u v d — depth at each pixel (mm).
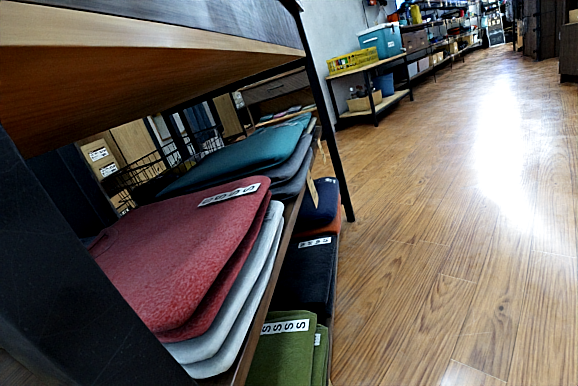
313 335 401
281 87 2111
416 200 1042
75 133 449
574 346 423
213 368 188
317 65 2208
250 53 340
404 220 954
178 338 171
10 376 261
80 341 75
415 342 547
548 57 2678
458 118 1759
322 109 875
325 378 399
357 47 2602
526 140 1174
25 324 63
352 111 2370
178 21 185
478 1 5409
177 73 284
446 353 503
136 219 393
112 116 440
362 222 1032
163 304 171
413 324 587
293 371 346
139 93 315
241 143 592
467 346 499
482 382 433
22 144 301
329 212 740
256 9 387
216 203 331
